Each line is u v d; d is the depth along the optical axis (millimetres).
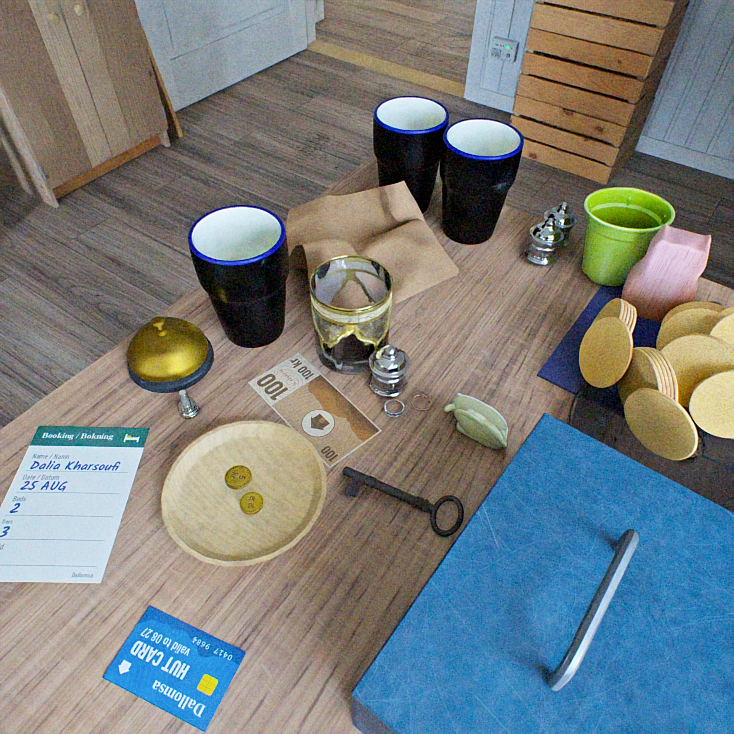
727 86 2232
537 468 432
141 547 484
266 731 401
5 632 441
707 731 326
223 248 609
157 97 2373
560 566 384
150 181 2371
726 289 697
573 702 333
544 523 404
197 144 2563
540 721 327
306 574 470
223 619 448
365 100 2846
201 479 518
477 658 348
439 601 369
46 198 2236
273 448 539
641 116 2313
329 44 3267
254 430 546
